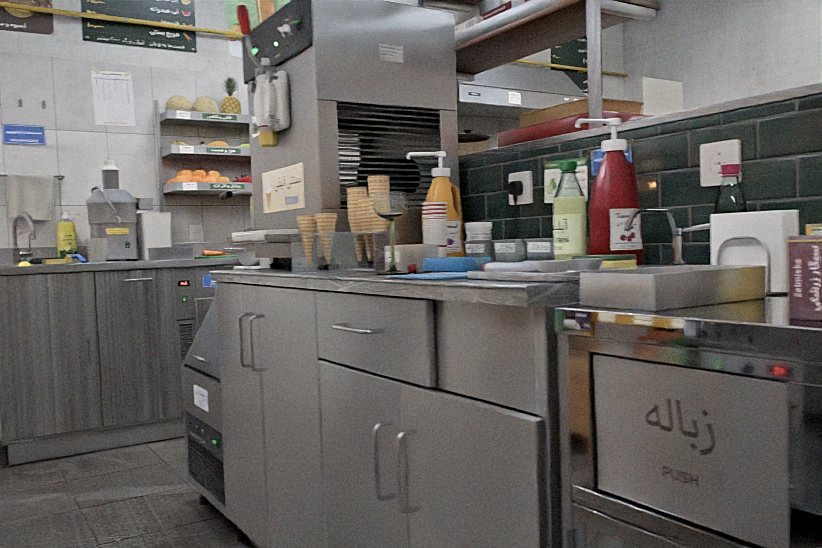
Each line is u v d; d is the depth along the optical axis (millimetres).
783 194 1339
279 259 2381
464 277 1265
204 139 4324
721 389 799
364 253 1918
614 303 952
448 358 1240
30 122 3832
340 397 1557
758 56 5196
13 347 3255
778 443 748
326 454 1633
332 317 1568
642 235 1617
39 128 3852
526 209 1937
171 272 3617
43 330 3318
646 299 907
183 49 4246
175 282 3650
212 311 2689
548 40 2172
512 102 4916
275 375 1870
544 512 1046
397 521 1379
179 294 3662
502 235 2029
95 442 3496
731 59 5374
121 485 2968
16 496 2876
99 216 3683
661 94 4151
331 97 1888
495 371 1134
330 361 1619
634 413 906
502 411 1095
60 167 3913
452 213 1975
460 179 2179
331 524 1632
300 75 1937
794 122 1315
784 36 5029
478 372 1171
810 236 753
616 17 1966
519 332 1080
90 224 3724
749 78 5263
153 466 3215
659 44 5903
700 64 5596
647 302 906
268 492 1962
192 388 2584
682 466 851
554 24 2011
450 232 1971
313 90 1875
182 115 4039
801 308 763
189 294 3689
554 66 5742
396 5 1986
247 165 4468
